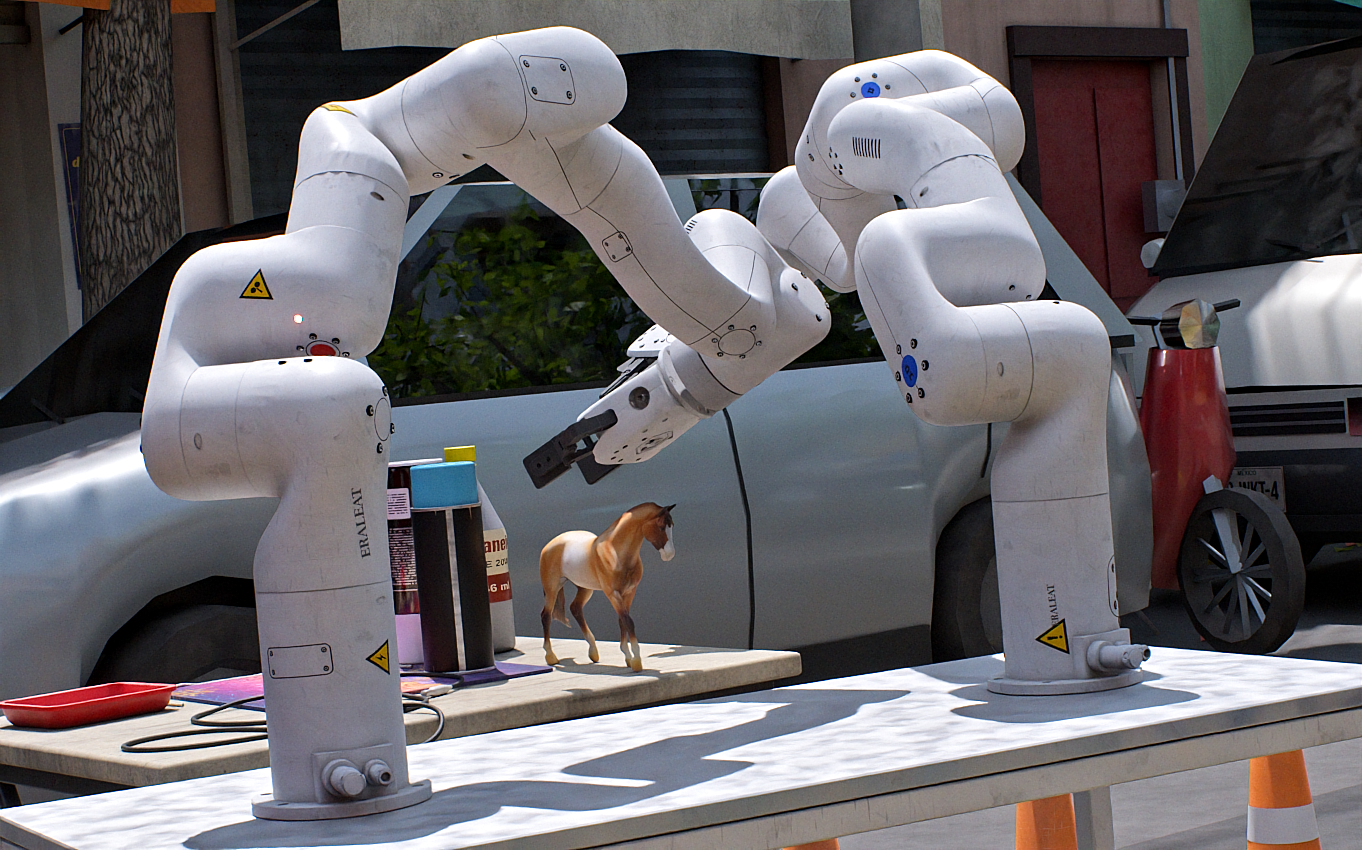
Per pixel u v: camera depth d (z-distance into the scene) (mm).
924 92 2386
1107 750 1860
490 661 2448
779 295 2241
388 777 1751
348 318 1825
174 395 1794
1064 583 2071
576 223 2134
